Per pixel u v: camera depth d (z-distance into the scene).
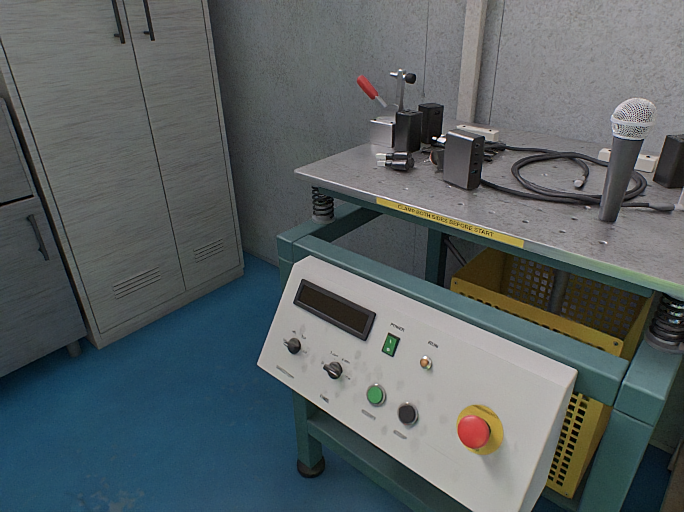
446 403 0.635
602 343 0.737
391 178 0.826
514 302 0.814
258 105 1.786
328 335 0.760
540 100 1.116
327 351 0.756
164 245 1.707
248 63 1.734
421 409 0.653
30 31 1.219
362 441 1.042
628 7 0.941
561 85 1.074
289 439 1.301
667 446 1.230
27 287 1.387
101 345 1.649
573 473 0.870
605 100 1.028
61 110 1.328
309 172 0.863
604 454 0.606
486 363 0.615
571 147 0.954
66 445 1.301
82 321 1.545
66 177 1.391
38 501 1.159
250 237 2.168
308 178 0.853
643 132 0.585
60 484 1.198
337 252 0.838
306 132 1.671
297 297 0.803
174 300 1.813
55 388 1.491
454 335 0.648
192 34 1.546
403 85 0.941
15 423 1.373
